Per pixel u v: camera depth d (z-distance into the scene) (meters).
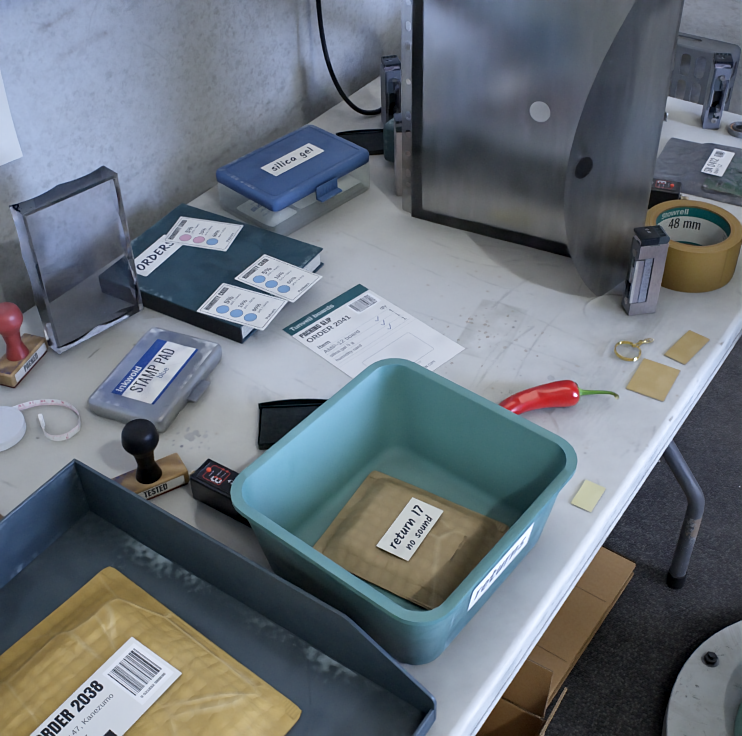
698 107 1.308
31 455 0.873
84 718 0.654
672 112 1.300
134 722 0.651
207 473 0.811
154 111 1.122
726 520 1.742
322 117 1.321
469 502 0.812
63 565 0.772
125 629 0.707
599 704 1.490
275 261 1.041
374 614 0.674
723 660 1.485
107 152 1.087
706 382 0.947
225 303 0.990
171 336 0.959
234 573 0.719
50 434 0.891
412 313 1.003
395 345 0.966
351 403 0.800
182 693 0.669
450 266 1.061
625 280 0.985
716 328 0.970
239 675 0.690
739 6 2.205
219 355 0.948
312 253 1.050
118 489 0.756
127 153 1.112
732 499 1.777
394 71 1.236
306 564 0.699
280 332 0.988
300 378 0.936
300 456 0.769
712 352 0.946
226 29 1.169
